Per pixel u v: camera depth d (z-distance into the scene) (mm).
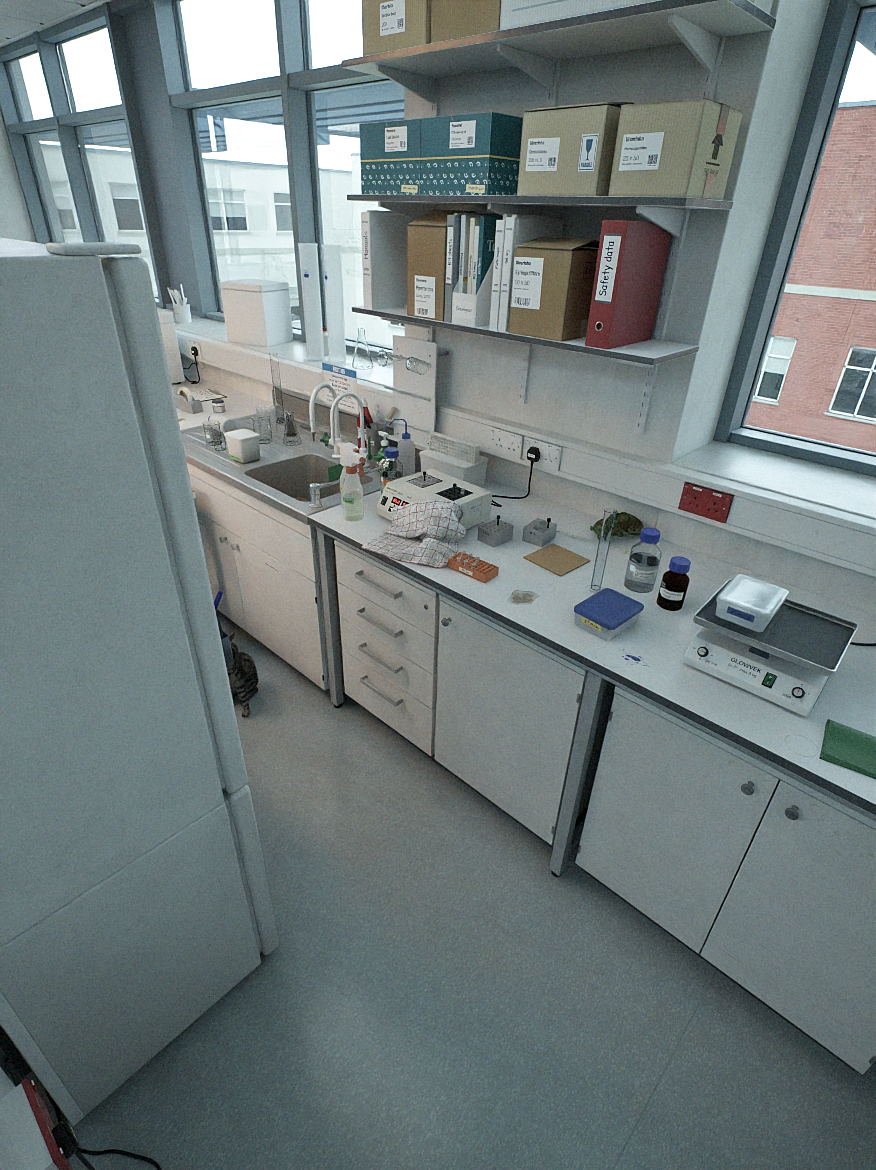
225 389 3614
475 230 1822
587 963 1750
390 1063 1531
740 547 1896
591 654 1513
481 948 1777
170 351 3574
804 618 1458
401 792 2247
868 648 1567
